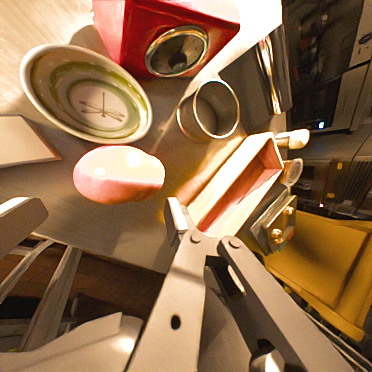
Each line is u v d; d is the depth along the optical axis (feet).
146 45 0.316
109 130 0.424
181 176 0.679
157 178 0.375
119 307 4.359
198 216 0.642
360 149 3.093
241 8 0.576
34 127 0.325
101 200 0.325
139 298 4.769
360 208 3.728
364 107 2.968
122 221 0.575
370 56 2.445
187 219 0.241
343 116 3.296
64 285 1.094
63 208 0.443
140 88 0.399
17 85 0.316
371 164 2.892
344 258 2.631
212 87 0.510
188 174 0.701
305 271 2.814
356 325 1.980
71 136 0.398
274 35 0.583
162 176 0.401
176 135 0.591
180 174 0.672
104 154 0.300
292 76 3.492
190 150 0.660
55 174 0.405
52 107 0.328
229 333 5.075
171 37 0.303
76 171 0.304
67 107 0.354
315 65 3.615
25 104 0.332
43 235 0.436
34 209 0.207
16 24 0.291
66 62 0.317
